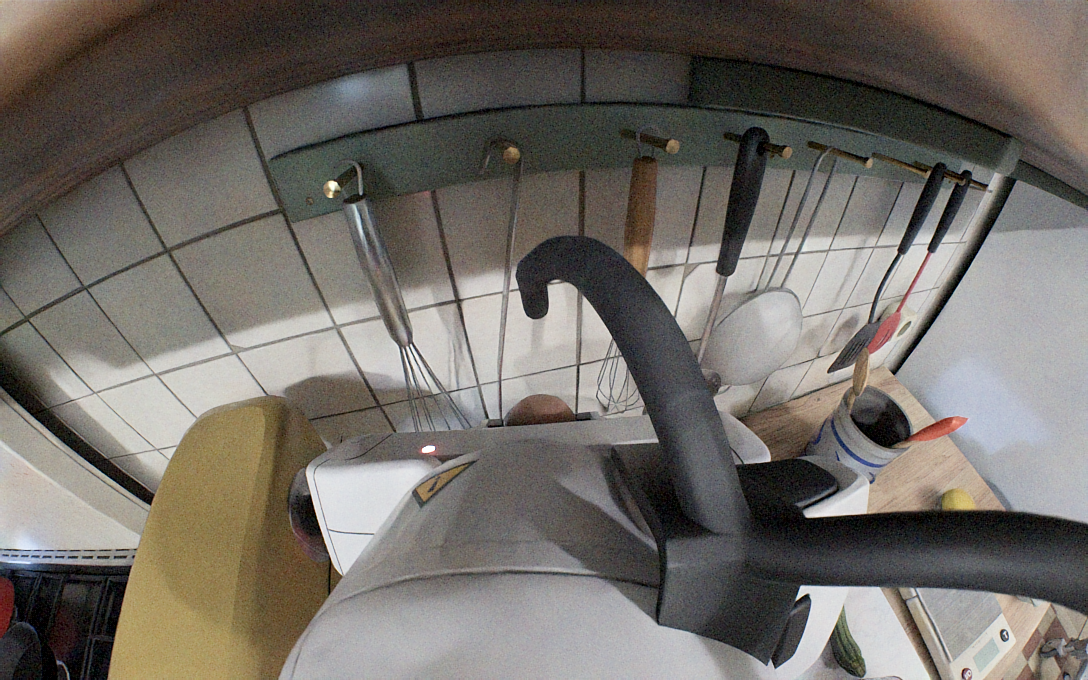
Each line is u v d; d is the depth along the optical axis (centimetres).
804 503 6.2
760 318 35.0
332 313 28.2
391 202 23.6
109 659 27.9
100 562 35.7
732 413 59.8
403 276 27.9
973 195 36.8
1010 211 36.2
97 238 16.3
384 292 22.0
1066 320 29.8
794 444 56.3
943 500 41.4
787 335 35.8
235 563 14.6
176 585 13.1
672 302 37.5
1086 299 25.8
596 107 21.0
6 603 22.3
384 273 21.2
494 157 21.9
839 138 25.5
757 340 35.6
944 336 55.8
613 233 30.1
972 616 27.7
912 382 65.5
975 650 24.7
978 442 49.3
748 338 35.8
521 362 38.1
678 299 37.7
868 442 37.9
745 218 24.9
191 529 15.5
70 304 17.9
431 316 31.3
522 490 6.0
